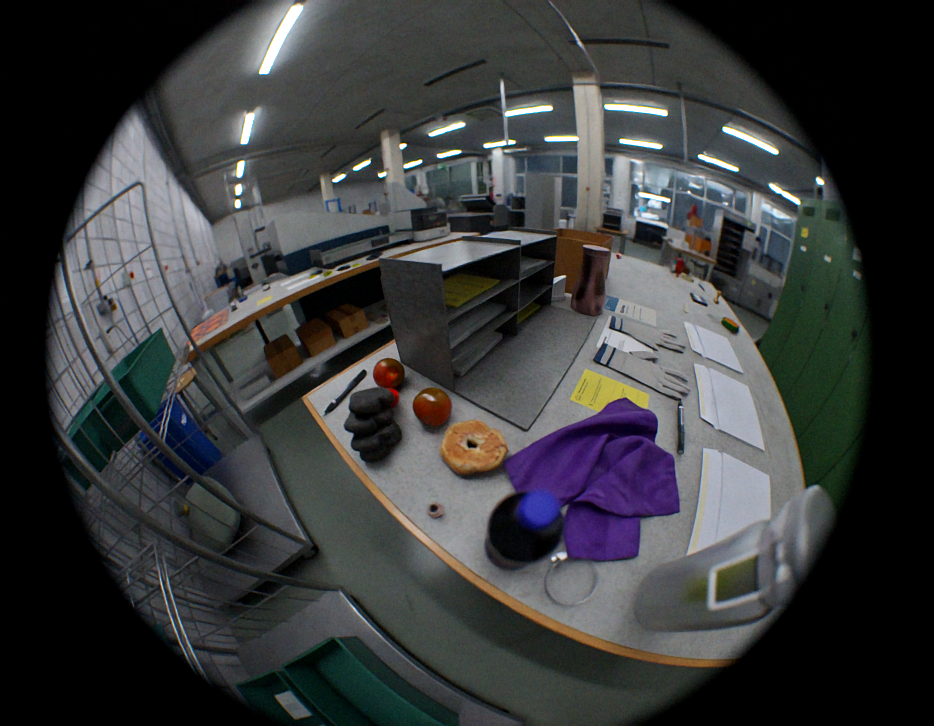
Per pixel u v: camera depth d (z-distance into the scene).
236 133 2.011
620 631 0.097
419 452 0.334
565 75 2.088
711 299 0.781
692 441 0.271
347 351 1.961
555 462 0.295
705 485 0.200
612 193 7.340
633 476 0.233
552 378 0.431
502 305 0.528
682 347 0.473
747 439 0.221
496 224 3.920
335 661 0.241
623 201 7.025
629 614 0.110
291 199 10.902
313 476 1.007
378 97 2.983
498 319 0.494
